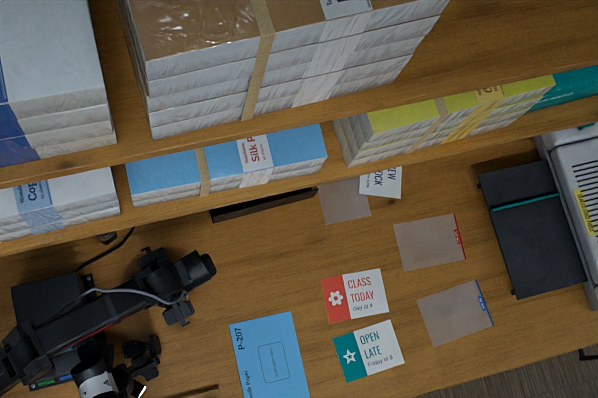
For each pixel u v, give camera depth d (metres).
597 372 2.746
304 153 1.178
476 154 1.890
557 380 2.717
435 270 1.803
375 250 1.793
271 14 0.701
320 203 1.800
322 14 0.709
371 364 1.727
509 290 1.819
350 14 0.713
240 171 1.156
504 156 1.900
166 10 0.687
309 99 0.913
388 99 0.945
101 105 0.750
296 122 0.921
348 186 1.821
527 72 0.983
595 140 1.839
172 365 1.663
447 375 1.748
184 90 0.763
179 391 1.652
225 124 0.906
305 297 1.742
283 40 0.720
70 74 0.706
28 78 0.699
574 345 1.810
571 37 1.006
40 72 0.702
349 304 1.752
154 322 1.679
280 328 1.714
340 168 1.276
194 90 0.779
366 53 0.821
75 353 1.576
